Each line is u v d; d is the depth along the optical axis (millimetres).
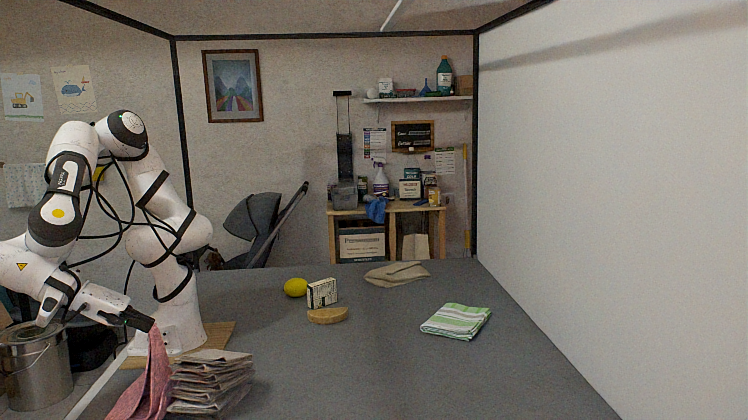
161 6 3180
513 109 1820
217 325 1740
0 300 2918
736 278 837
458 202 3574
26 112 3239
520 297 1836
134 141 1479
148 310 3549
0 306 2902
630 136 1111
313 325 1738
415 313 1808
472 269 2246
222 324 1747
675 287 987
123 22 1629
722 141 853
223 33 3238
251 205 2974
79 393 2893
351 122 3408
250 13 3227
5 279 1138
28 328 2869
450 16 3326
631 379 1153
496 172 2045
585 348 1362
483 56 2153
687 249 948
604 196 1228
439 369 1435
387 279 2070
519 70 1747
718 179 865
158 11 3184
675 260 983
